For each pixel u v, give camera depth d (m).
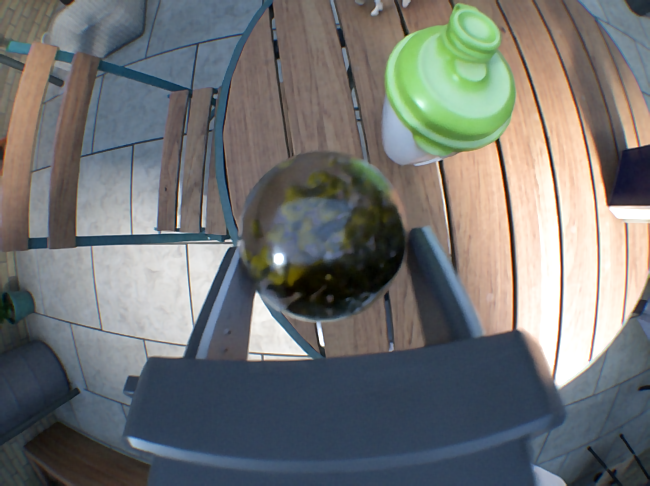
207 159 1.069
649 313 0.593
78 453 1.096
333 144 0.312
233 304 0.098
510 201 0.301
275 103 0.314
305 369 0.056
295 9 0.302
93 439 1.275
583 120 0.279
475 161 0.300
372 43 0.299
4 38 0.760
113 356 1.181
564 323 0.302
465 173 0.302
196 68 1.047
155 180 1.093
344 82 0.306
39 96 0.324
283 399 0.051
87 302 1.173
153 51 1.056
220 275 0.102
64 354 1.227
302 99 0.311
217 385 0.054
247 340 0.106
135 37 1.039
